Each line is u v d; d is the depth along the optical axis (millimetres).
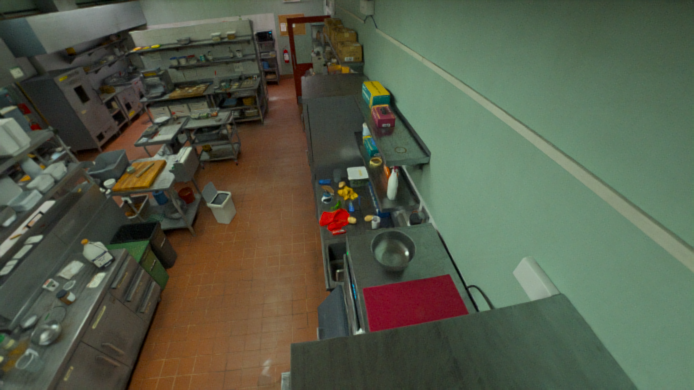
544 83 690
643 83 460
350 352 607
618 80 503
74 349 1637
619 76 500
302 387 553
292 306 2726
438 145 1401
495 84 893
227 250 3308
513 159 852
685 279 423
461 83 1077
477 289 1103
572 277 662
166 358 2326
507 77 829
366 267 1290
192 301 2775
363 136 2348
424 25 1369
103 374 1828
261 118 5856
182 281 2968
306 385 556
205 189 3420
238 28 5260
